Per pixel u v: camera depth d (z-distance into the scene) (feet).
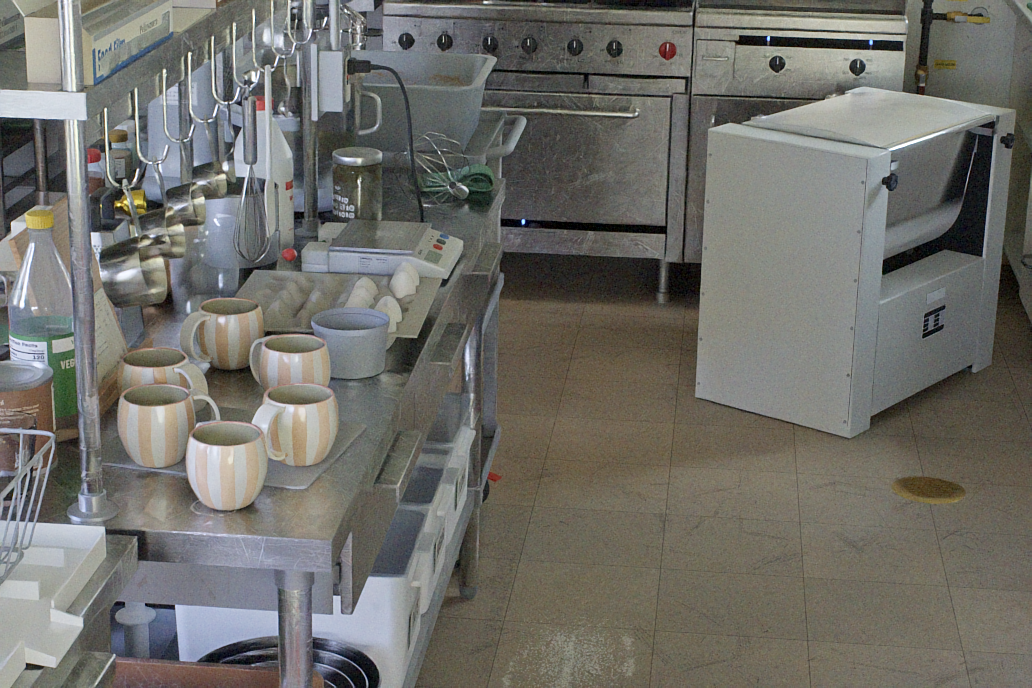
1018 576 14.491
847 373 16.890
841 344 16.862
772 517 15.427
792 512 15.527
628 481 16.062
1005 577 14.470
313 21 11.449
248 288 10.411
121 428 8.237
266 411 8.189
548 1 20.717
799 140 16.847
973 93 21.880
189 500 8.015
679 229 20.170
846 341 16.825
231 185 11.061
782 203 16.905
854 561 14.684
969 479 16.241
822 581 14.347
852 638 13.501
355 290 10.092
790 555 14.763
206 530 7.739
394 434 9.094
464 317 11.556
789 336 17.165
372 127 13.580
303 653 7.972
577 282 21.311
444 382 10.828
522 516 15.353
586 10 19.499
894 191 17.187
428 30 19.834
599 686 12.791
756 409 17.560
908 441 17.029
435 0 19.751
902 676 12.998
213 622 10.823
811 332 17.019
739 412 17.624
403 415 9.334
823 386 17.067
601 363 18.811
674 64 19.677
